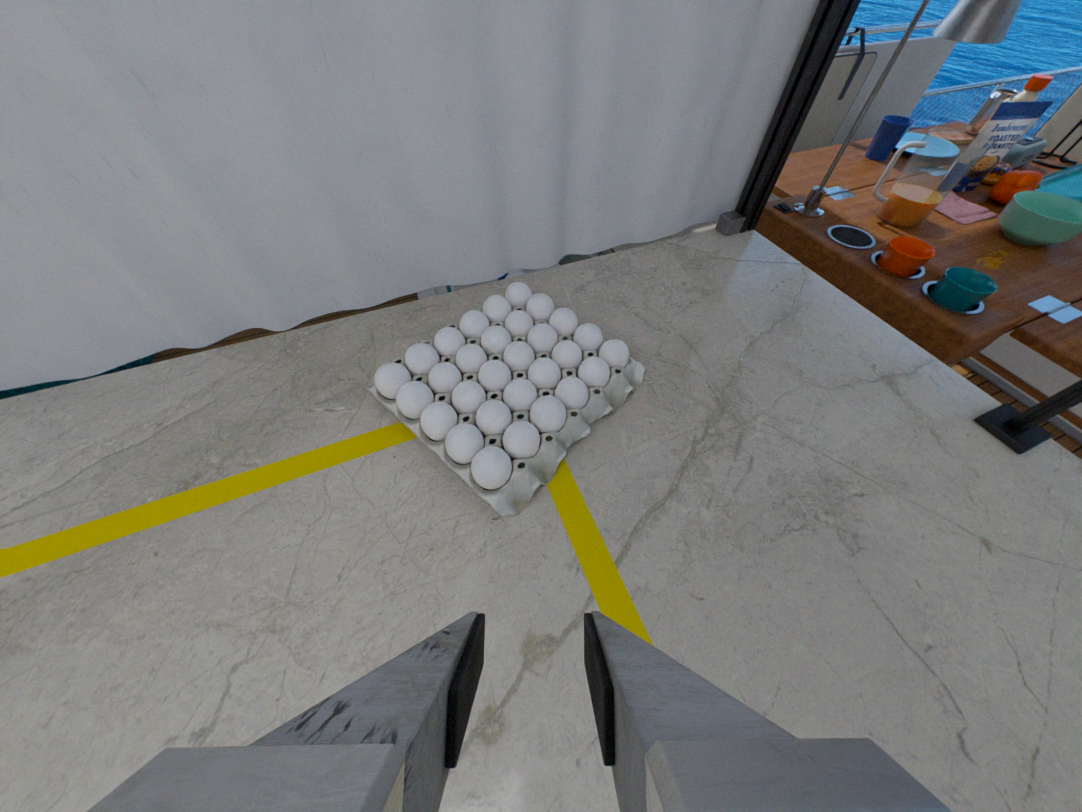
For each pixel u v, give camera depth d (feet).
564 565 1.325
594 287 2.297
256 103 1.382
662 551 1.358
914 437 1.669
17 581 1.274
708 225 4.572
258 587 1.271
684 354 1.961
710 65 1.917
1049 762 1.036
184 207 1.502
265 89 1.363
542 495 1.481
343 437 1.630
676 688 0.205
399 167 1.741
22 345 1.627
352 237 1.856
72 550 1.335
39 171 1.297
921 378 1.881
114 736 1.042
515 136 1.821
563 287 2.293
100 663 1.141
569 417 1.535
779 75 2.129
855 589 1.291
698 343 2.012
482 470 1.321
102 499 1.449
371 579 1.290
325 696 1.099
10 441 1.597
